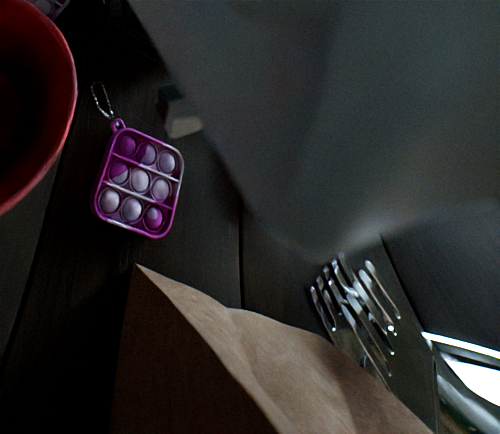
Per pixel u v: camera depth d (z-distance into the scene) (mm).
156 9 92
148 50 276
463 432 244
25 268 193
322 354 236
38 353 186
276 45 50
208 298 221
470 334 307
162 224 227
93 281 204
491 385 269
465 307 316
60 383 187
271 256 259
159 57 280
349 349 257
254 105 58
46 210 210
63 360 189
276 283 252
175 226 238
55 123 154
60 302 194
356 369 232
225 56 64
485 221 372
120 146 236
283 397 197
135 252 220
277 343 220
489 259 350
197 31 72
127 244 220
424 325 294
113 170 227
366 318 244
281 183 52
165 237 232
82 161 230
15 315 186
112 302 205
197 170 263
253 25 55
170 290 207
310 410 199
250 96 58
